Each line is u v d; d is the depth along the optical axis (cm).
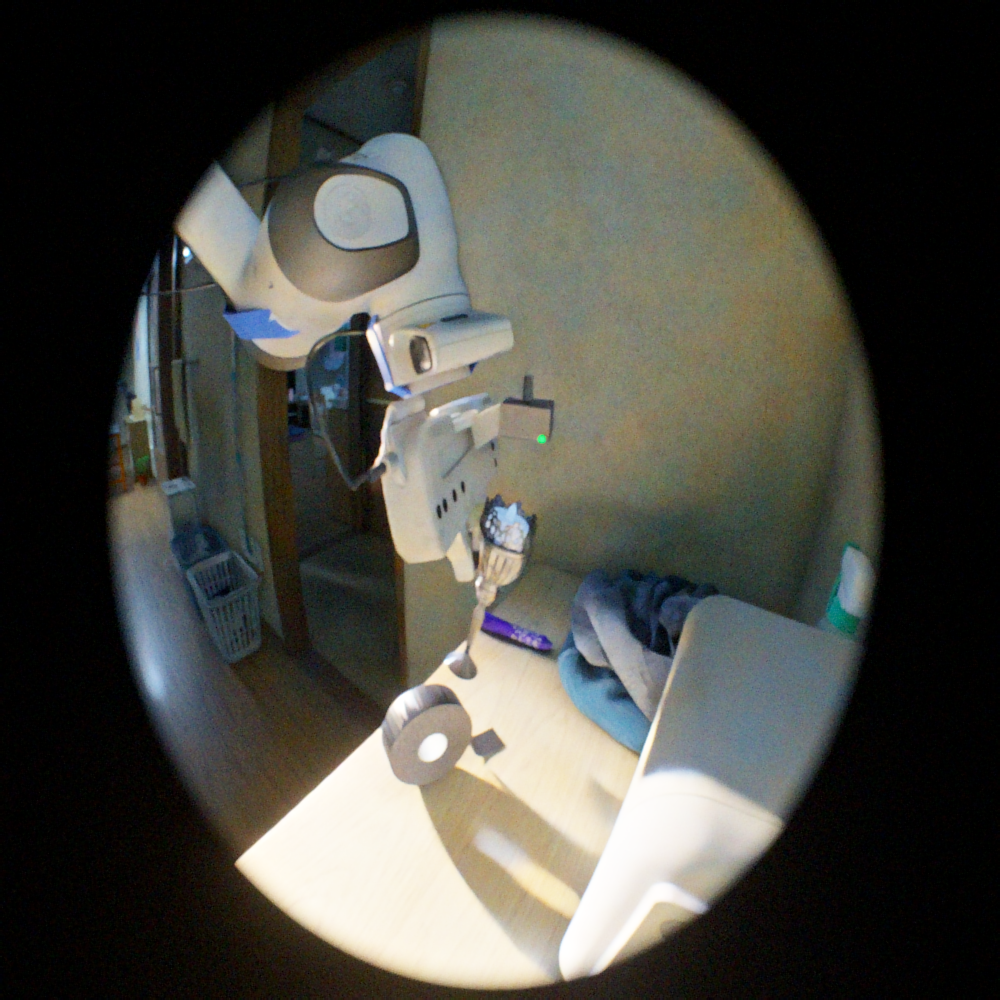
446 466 27.3
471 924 19.5
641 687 33.8
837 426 40.2
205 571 154.0
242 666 138.1
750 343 45.6
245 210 22.9
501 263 63.9
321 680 142.8
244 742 106.1
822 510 43.2
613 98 46.3
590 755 33.9
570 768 32.5
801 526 45.8
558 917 20.1
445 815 27.4
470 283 68.1
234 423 133.2
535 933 19.1
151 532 222.6
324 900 19.0
